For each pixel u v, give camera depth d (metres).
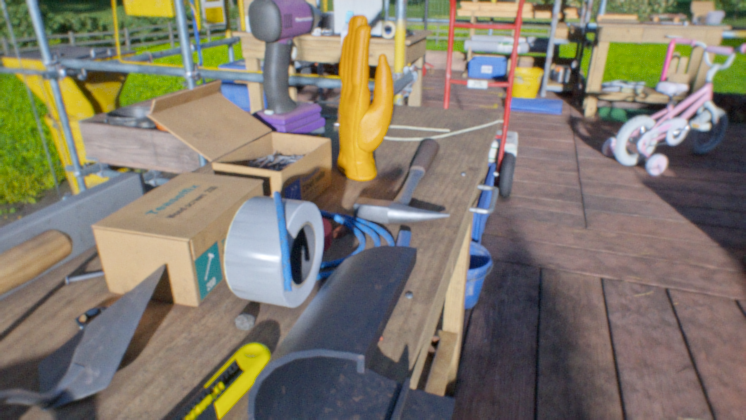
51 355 0.403
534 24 5.897
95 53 3.501
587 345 1.645
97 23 24.036
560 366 1.555
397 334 0.450
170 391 0.387
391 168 0.836
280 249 0.422
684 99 4.076
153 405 0.374
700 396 1.453
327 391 0.352
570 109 4.569
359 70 0.719
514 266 2.087
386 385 0.382
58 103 3.101
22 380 0.397
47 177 9.600
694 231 2.390
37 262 0.434
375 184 0.772
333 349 0.243
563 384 1.487
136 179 0.639
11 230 0.500
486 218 2.409
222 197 0.536
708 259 2.155
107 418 0.364
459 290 1.295
